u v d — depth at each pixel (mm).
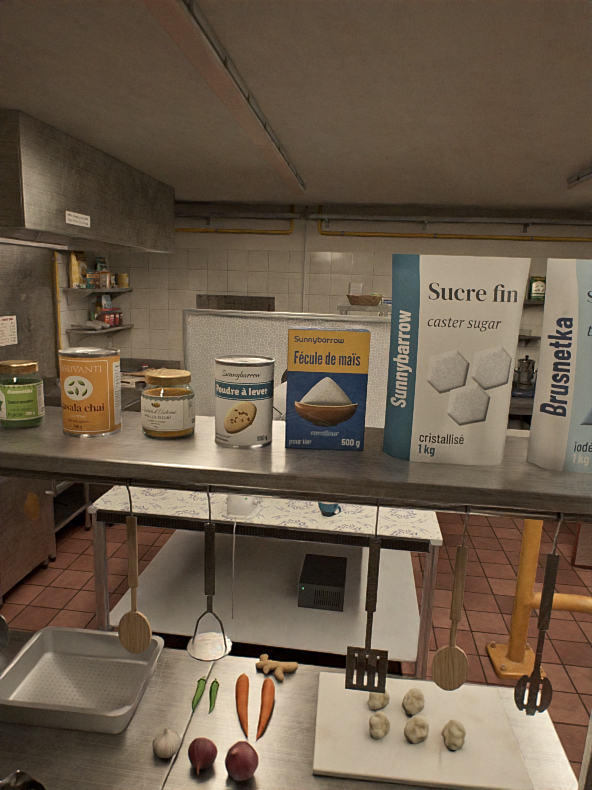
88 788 1028
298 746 1139
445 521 4462
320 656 2792
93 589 3318
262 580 3040
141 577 3027
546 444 783
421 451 796
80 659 1373
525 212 5025
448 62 1800
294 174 3586
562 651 2892
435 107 2256
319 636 2573
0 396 878
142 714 1209
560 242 5038
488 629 3059
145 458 772
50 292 4643
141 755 1104
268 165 3497
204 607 2770
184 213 5252
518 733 1192
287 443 840
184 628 2598
